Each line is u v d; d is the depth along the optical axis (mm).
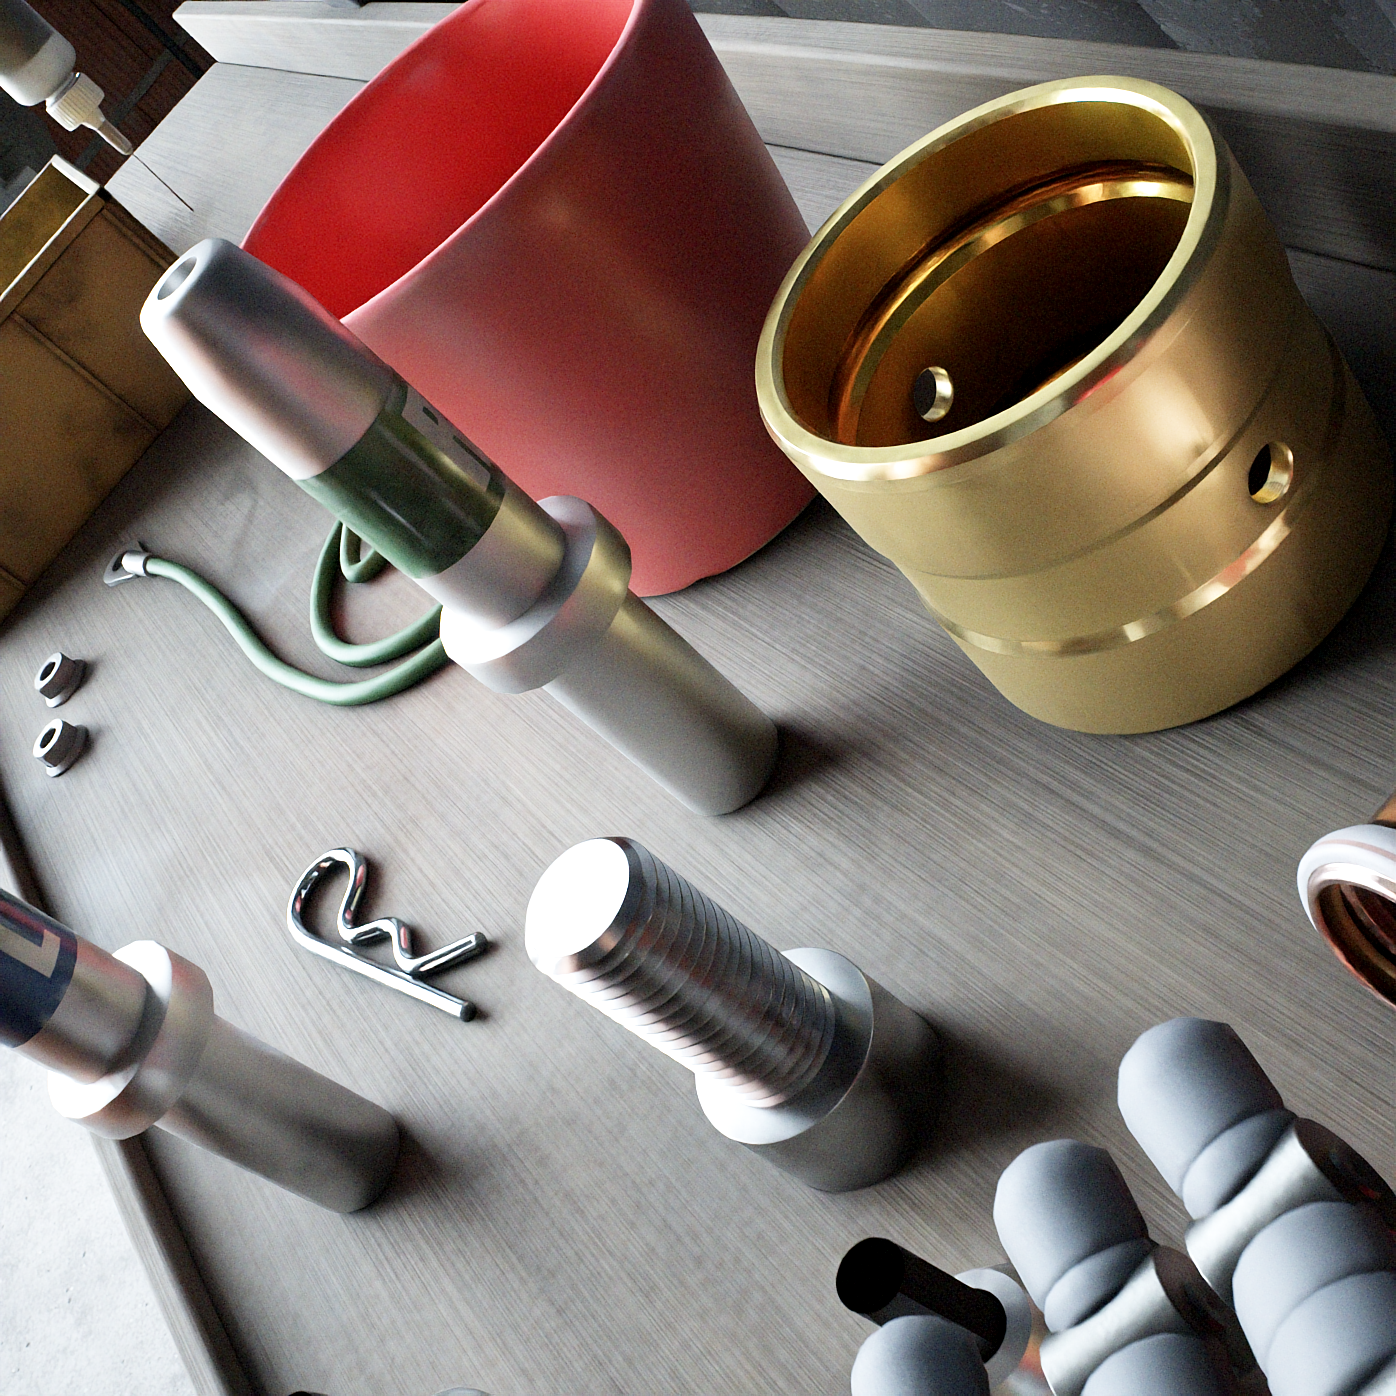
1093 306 276
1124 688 244
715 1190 256
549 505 274
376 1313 283
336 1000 339
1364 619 242
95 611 532
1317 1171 112
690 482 315
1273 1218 113
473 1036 308
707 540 328
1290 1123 118
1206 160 212
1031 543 221
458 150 354
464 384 286
